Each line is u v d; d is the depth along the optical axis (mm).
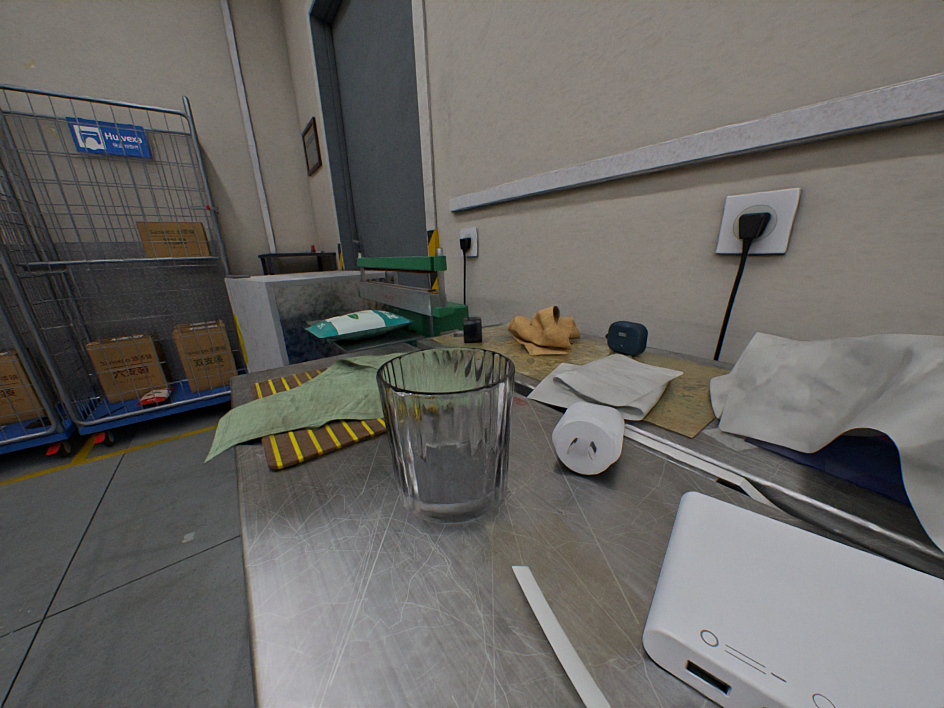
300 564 174
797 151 413
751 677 106
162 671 738
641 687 120
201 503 1262
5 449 1407
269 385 413
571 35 613
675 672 122
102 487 1362
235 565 1001
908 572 137
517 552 178
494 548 180
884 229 370
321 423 304
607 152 608
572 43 615
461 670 127
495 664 129
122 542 1089
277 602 154
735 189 471
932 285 351
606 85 583
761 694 103
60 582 952
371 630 142
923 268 354
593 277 687
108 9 1633
